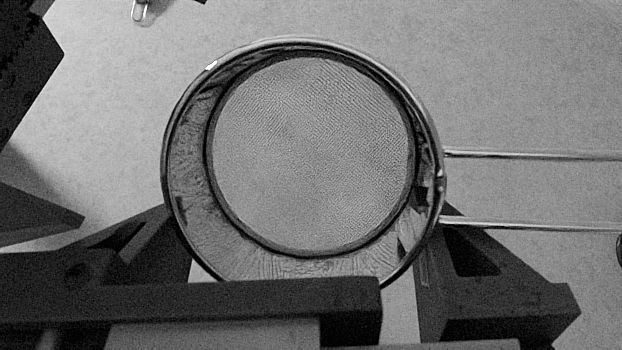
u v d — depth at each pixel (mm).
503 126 458
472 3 494
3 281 81
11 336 83
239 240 142
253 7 472
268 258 143
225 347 72
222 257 127
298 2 478
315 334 72
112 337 74
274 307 74
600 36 495
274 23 469
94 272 81
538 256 426
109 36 452
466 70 472
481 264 110
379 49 470
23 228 103
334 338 82
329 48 100
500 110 463
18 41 130
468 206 434
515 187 442
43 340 77
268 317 74
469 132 454
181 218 118
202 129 135
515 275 102
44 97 430
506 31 488
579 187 447
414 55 471
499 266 104
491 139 453
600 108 472
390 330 399
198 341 73
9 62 131
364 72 129
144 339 74
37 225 104
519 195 440
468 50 478
